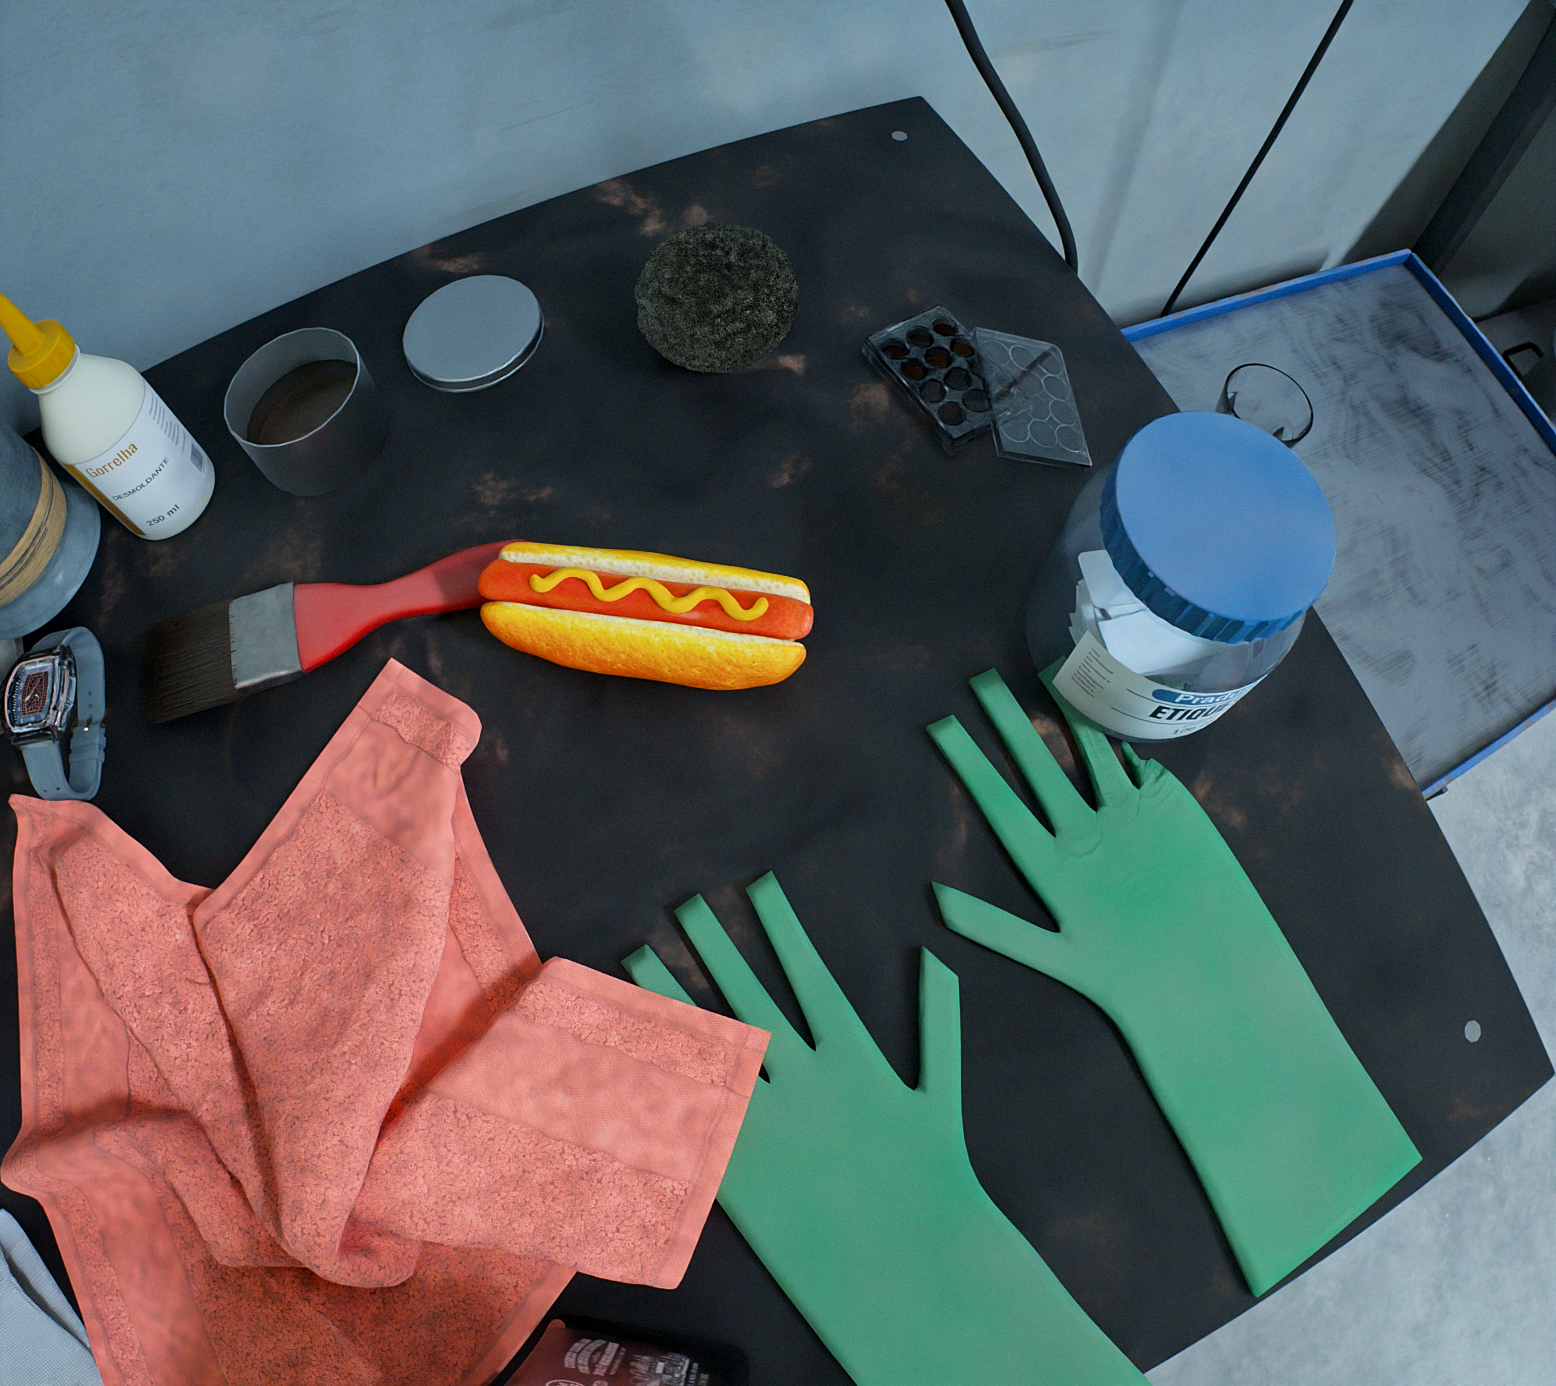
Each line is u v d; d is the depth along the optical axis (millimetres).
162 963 391
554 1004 385
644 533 481
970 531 479
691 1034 389
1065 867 414
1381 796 426
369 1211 335
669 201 567
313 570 479
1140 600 351
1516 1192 1030
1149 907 407
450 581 458
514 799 434
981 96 629
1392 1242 1023
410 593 457
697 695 451
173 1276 352
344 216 517
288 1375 339
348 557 481
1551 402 1045
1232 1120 373
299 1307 350
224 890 410
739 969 402
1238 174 815
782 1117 380
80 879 384
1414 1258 1012
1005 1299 351
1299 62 689
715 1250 366
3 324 344
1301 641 456
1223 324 882
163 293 498
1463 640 758
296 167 472
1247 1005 390
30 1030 390
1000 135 673
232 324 546
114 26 345
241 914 403
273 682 448
